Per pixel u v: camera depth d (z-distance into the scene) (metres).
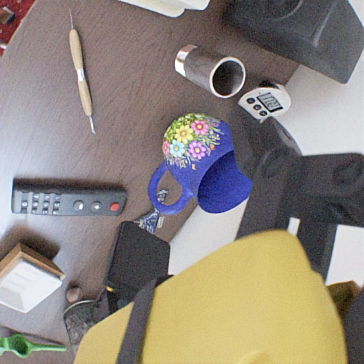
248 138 0.086
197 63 0.295
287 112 0.453
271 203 0.064
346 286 0.063
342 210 0.065
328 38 0.213
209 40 0.336
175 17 0.294
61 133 0.317
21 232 0.364
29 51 0.236
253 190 0.073
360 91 0.361
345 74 0.257
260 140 0.094
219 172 0.410
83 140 0.339
